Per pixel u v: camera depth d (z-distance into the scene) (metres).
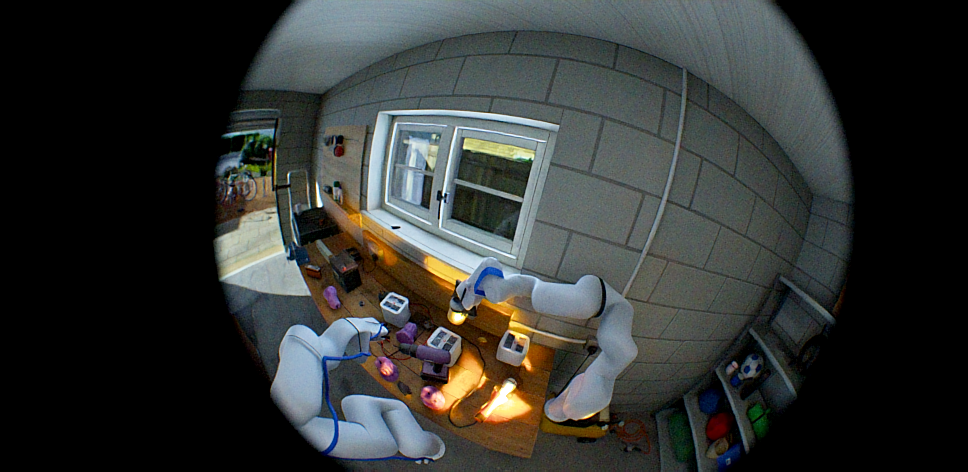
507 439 0.317
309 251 0.679
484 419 0.364
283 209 0.936
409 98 0.751
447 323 0.819
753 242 0.497
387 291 0.835
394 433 0.112
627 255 0.672
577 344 0.807
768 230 0.450
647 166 0.595
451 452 0.409
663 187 0.594
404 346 0.429
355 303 0.627
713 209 0.548
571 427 0.649
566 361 0.849
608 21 0.393
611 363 0.331
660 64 0.484
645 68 0.508
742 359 0.505
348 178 0.976
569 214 0.692
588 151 0.634
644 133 0.573
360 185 0.949
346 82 0.884
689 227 0.591
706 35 0.217
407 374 0.451
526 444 0.306
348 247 0.985
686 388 0.728
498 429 0.355
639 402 0.840
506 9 0.427
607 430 0.588
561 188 0.681
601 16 0.378
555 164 0.670
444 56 0.664
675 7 0.191
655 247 0.639
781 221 0.403
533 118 0.651
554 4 0.372
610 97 0.573
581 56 0.555
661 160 0.577
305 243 0.745
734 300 0.563
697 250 0.595
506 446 0.285
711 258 0.581
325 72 0.589
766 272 0.473
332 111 0.996
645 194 0.616
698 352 0.661
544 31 0.555
